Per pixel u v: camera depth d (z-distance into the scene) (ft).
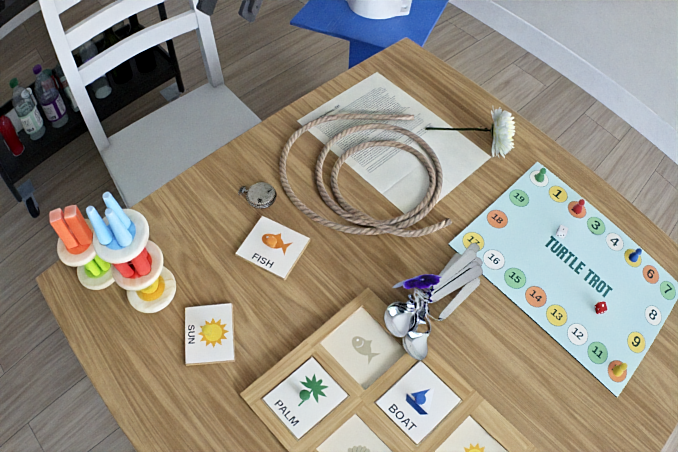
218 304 2.441
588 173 3.005
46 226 5.502
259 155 2.972
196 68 6.996
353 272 2.588
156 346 2.330
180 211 2.746
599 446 2.119
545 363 2.352
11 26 7.757
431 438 2.122
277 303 2.482
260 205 2.749
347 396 2.213
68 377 4.562
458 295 2.501
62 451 4.133
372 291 2.536
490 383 2.297
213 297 2.483
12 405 4.300
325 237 2.692
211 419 2.161
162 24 3.907
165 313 2.424
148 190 3.999
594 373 2.311
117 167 4.118
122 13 3.606
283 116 3.146
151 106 6.573
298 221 2.738
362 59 4.685
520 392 2.274
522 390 2.279
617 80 6.564
